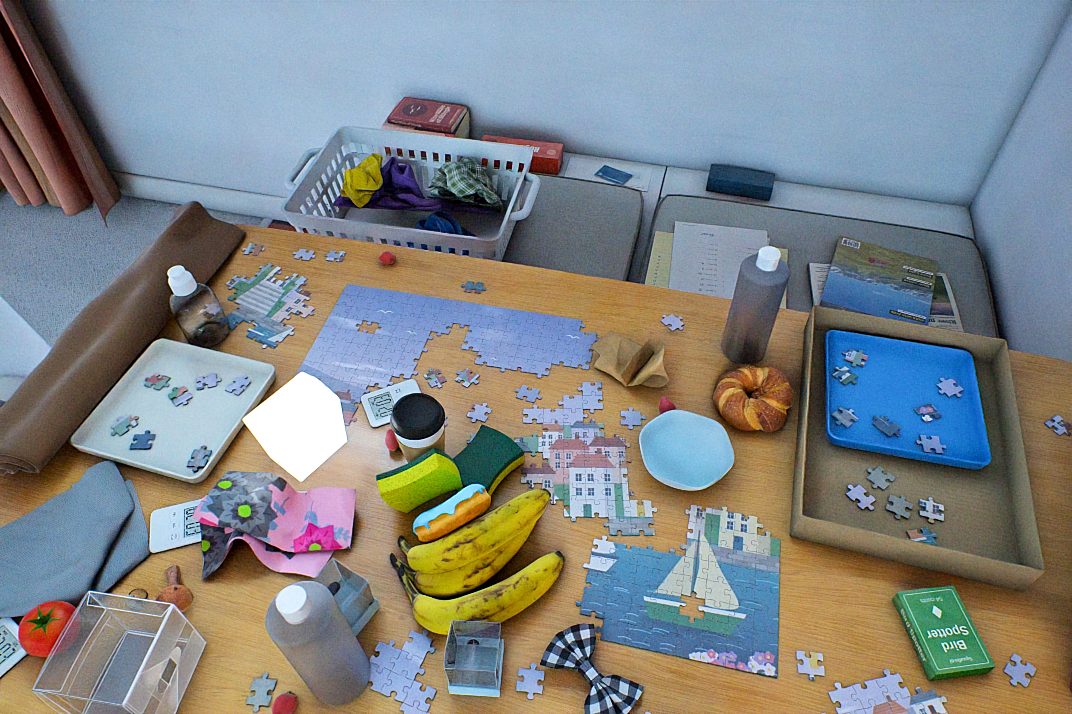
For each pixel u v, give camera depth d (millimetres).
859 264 1672
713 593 877
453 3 1853
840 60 1725
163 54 2176
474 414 1051
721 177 1925
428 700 805
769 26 1709
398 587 888
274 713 775
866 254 1693
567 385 1086
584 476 983
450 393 1078
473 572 862
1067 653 830
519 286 1222
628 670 823
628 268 1702
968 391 1058
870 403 1050
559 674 821
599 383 1085
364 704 803
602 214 1821
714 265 1691
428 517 855
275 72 2126
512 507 870
